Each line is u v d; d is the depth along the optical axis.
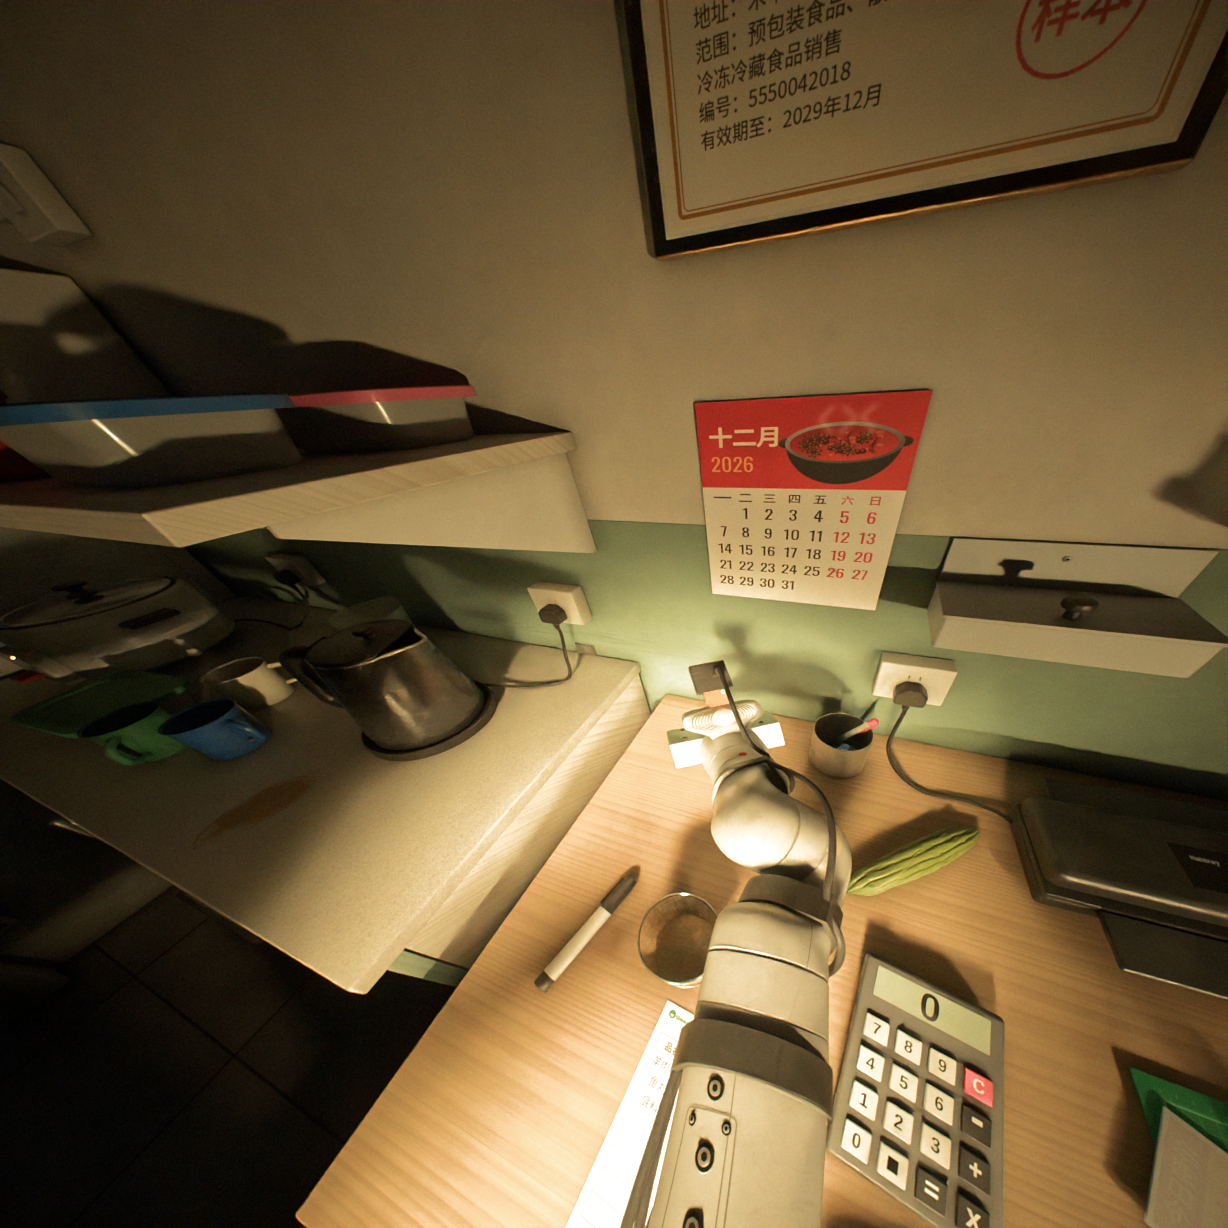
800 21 0.241
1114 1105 0.331
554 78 0.299
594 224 0.349
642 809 0.590
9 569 0.850
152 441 0.408
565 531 0.536
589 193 0.336
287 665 0.557
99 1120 0.778
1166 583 0.391
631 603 0.664
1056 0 0.213
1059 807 0.483
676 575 0.592
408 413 0.548
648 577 0.612
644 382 0.424
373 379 0.529
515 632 0.840
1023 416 0.345
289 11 0.320
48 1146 0.754
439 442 0.467
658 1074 0.361
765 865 0.288
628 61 0.283
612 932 0.458
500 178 0.348
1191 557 0.370
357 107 0.347
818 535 0.472
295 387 0.581
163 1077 0.824
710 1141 0.173
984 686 0.550
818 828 0.307
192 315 0.552
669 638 0.694
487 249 0.387
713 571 0.558
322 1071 0.818
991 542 0.417
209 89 0.372
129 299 0.568
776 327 0.357
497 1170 0.322
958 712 0.597
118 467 0.323
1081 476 0.360
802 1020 0.209
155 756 0.613
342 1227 0.304
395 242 0.409
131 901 1.094
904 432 0.375
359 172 0.378
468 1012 0.406
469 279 0.410
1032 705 0.546
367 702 0.526
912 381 0.352
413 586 0.845
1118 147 0.237
